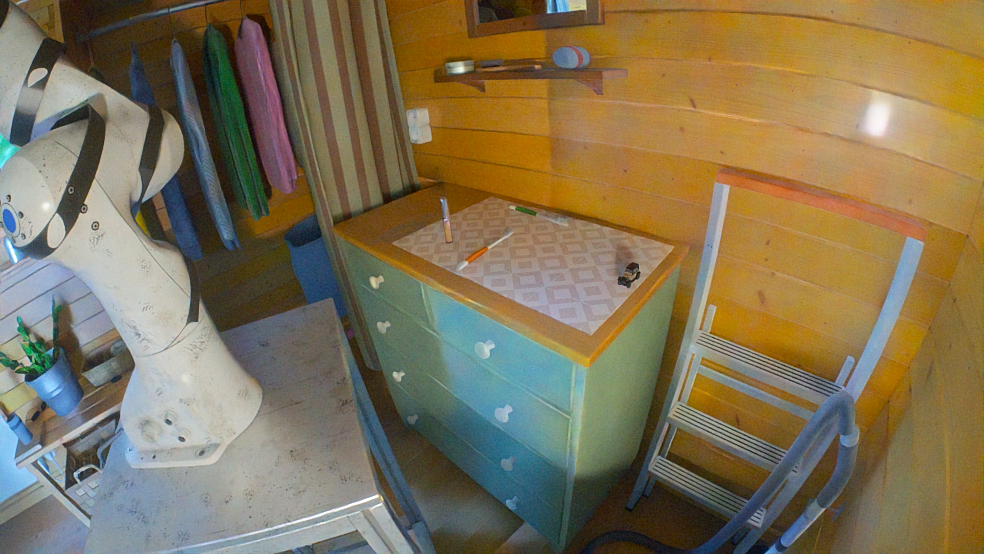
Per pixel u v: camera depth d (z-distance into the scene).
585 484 0.808
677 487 0.893
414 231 0.973
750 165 0.622
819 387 0.586
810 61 0.463
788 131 0.543
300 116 1.022
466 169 1.213
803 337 0.649
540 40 0.832
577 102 0.840
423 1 1.027
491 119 1.050
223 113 1.057
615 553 0.956
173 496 0.318
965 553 0.123
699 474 0.996
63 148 0.200
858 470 0.528
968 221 0.329
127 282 0.287
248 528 0.298
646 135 0.756
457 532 1.083
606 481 0.962
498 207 1.045
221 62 0.923
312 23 0.935
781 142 0.561
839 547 0.429
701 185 0.713
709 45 0.581
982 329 0.248
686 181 0.734
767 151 0.587
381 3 1.148
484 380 0.812
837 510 0.521
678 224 0.785
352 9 1.083
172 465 0.353
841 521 0.484
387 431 1.467
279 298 1.820
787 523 0.794
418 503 1.184
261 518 0.310
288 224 1.757
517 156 1.041
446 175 1.298
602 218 0.927
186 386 0.352
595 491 0.911
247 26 1.020
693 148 0.694
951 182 0.340
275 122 1.115
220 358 0.400
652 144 0.755
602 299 0.643
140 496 0.310
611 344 0.620
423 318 0.900
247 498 0.329
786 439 0.742
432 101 1.192
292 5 0.922
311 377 0.491
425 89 1.192
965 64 0.253
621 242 0.808
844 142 0.473
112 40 0.943
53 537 0.808
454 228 0.955
